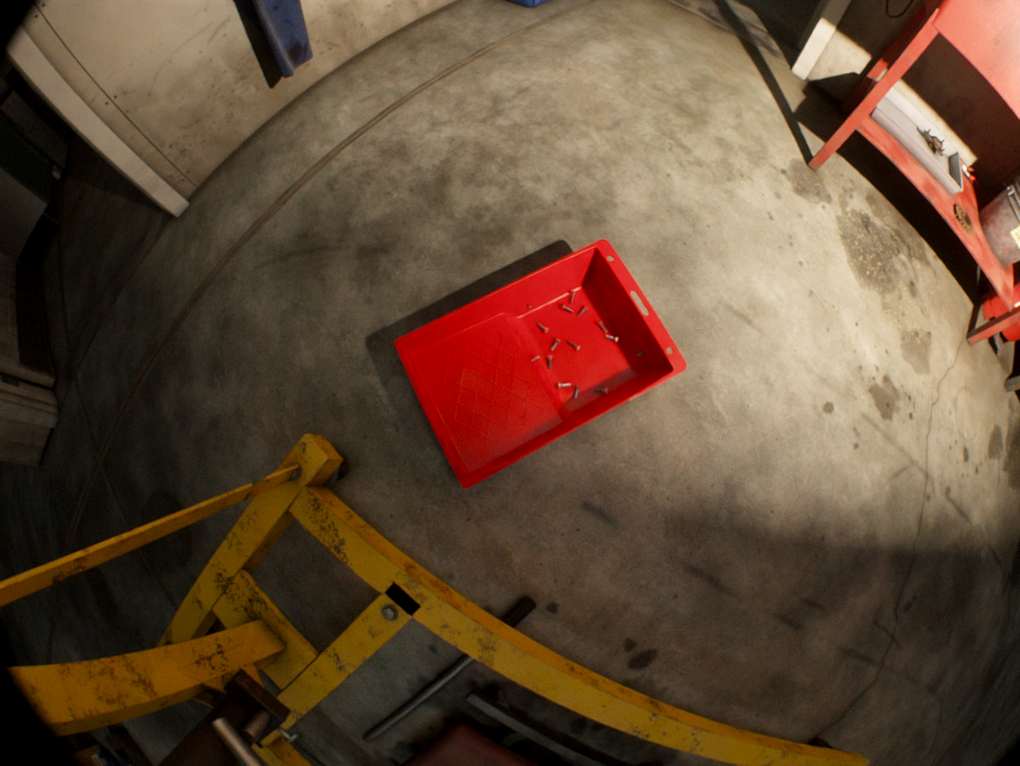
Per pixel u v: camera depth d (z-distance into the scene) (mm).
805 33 1007
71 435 680
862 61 805
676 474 712
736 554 670
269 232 840
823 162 864
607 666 615
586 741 563
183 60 549
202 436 710
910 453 713
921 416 736
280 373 751
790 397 749
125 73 420
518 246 825
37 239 912
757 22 1146
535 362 750
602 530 686
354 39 954
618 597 653
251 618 474
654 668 611
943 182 673
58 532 582
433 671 606
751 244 839
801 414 740
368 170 881
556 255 820
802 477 707
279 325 778
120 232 868
